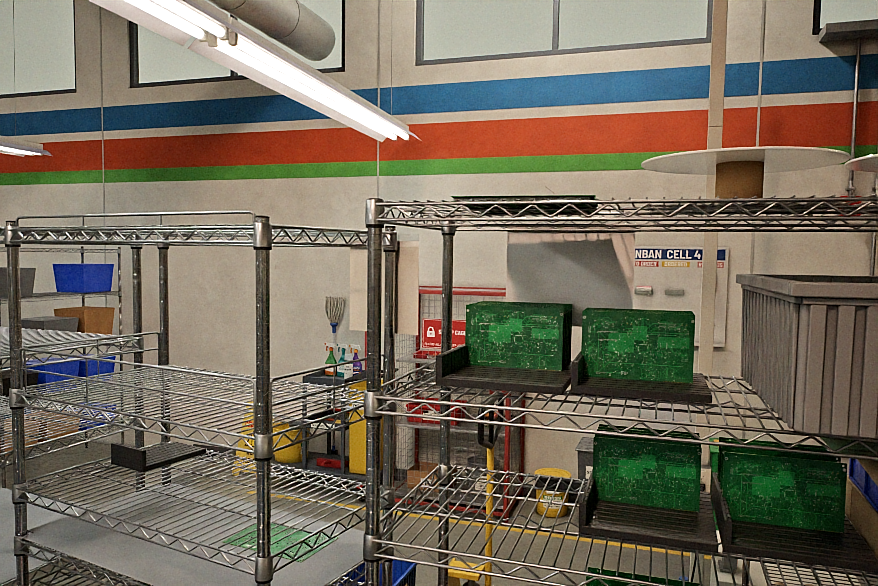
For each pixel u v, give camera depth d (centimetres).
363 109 425.1
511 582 390.4
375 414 117.3
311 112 567.9
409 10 535.8
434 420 488.0
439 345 482.6
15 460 161.2
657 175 485.4
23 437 161.9
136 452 173.0
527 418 526.2
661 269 487.4
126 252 637.3
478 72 521.5
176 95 609.0
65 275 583.5
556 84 503.5
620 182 493.7
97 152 640.5
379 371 117.8
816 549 113.2
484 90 520.7
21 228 154.8
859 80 442.6
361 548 158.4
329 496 524.3
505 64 514.6
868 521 117.6
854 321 90.5
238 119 590.3
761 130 462.5
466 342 140.8
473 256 531.8
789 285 92.5
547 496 487.7
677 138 479.5
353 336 568.7
